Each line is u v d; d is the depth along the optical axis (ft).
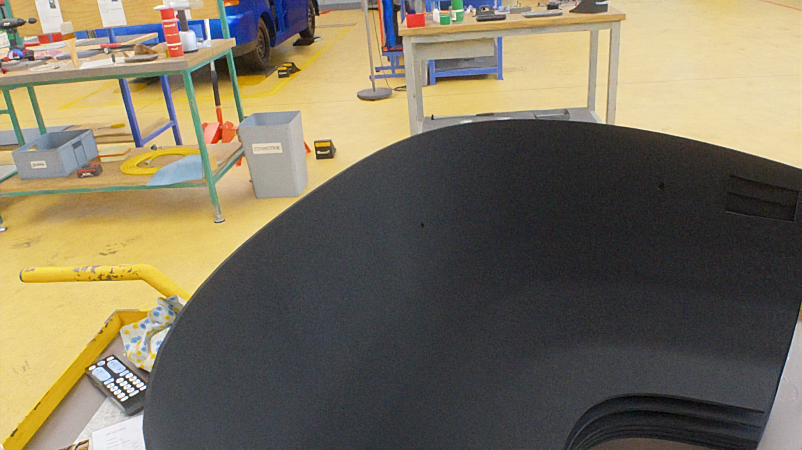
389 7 20.417
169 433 1.220
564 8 12.966
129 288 9.148
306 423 1.876
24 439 2.747
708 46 22.398
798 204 2.582
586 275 2.913
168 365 1.325
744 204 2.695
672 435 2.483
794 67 18.625
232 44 11.820
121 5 11.755
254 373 1.673
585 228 2.930
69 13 11.882
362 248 2.243
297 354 1.870
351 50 27.876
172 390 1.307
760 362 2.522
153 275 3.360
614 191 2.854
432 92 19.175
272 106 19.085
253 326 1.700
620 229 2.894
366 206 2.281
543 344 2.725
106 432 2.781
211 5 11.644
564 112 13.992
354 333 2.161
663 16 29.927
